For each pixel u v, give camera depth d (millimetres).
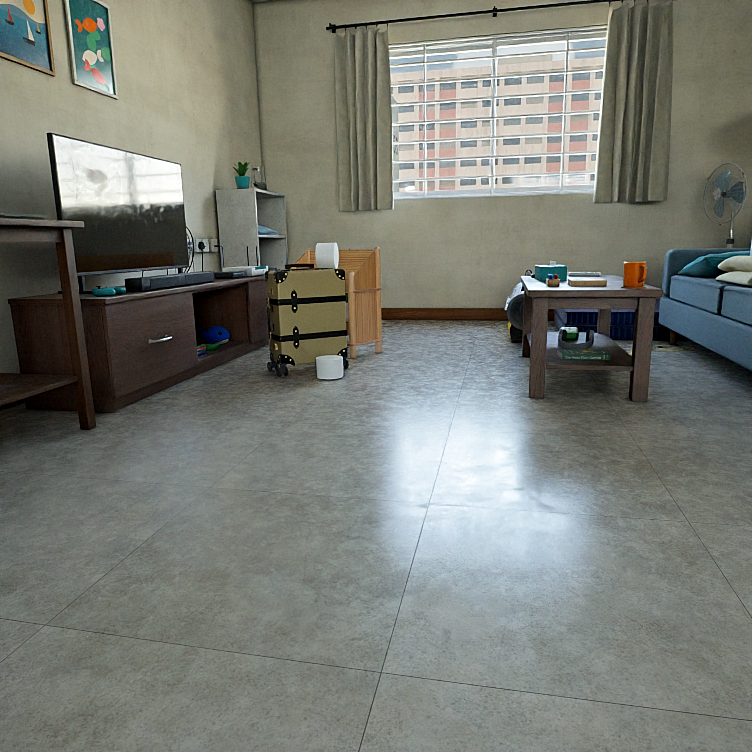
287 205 5023
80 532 1337
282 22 4706
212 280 3096
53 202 2678
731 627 960
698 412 2160
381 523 1353
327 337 2943
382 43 4506
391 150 4637
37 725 789
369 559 1198
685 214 4388
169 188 3079
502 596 1062
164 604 1059
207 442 1944
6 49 2388
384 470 1671
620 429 1986
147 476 1662
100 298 2207
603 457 1733
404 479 1604
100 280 3011
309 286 2852
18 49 2447
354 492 1526
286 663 902
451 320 4899
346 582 1118
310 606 1045
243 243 4207
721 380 2639
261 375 2946
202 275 2986
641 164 4256
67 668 898
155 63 3428
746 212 4298
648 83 4205
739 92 4144
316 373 2966
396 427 2062
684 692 824
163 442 1953
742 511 1369
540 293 2293
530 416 2157
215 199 4198
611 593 1063
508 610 1021
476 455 1773
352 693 838
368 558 1202
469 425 2067
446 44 4539
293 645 943
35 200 2573
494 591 1078
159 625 999
